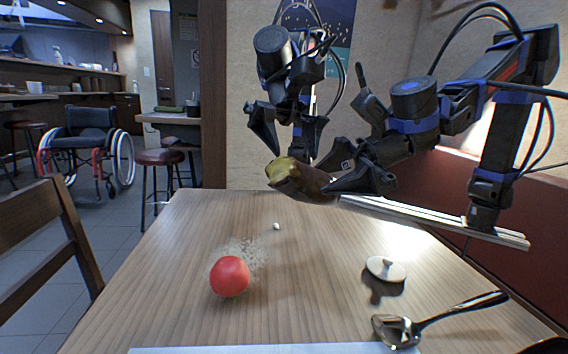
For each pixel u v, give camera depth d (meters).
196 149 1.574
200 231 0.577
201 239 0.547
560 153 0.776
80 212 2.049
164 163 1.670
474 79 0.398
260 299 0.399
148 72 3.556
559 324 0.712
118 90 5.156
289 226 0.626
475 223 0.627
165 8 3.338
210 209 0.686
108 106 4.806
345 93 1.547
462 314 0.397
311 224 0.643
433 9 1.336
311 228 0.624
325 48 0.364
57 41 4.943
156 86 3.627
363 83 0.354
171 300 0.385
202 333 0.337
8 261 1.454
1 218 0.492
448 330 0.367
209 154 1.569
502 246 0.864
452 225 0.653
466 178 1.013
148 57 3.502
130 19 4.717
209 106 1.477
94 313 0.355
